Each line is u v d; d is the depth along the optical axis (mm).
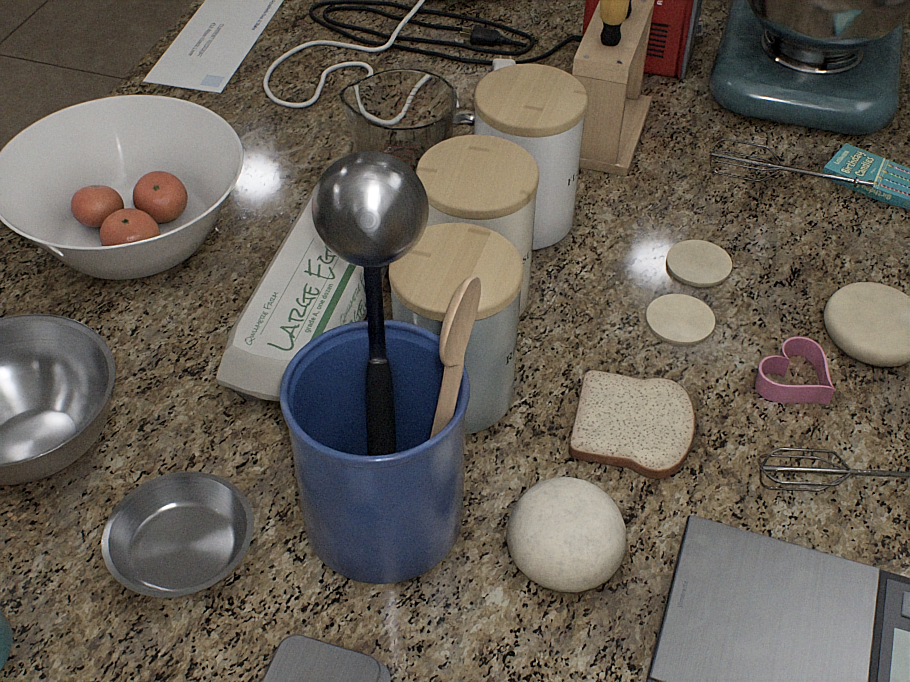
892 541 941
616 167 1276
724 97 1352
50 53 3124
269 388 998
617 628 883
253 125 1346
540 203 1142
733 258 1186
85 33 3198
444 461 826
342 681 829
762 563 897
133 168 1238
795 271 1173
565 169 1126
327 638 875
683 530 947
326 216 784
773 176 1284
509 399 1023
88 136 1215
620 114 1225
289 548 932
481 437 1015
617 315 1126
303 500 880
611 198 1255
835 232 1217
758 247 1199
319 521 870
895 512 962
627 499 969
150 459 995
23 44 3156
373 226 780
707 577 887
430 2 1549
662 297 1136
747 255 1190
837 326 1087
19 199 1145
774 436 1019
